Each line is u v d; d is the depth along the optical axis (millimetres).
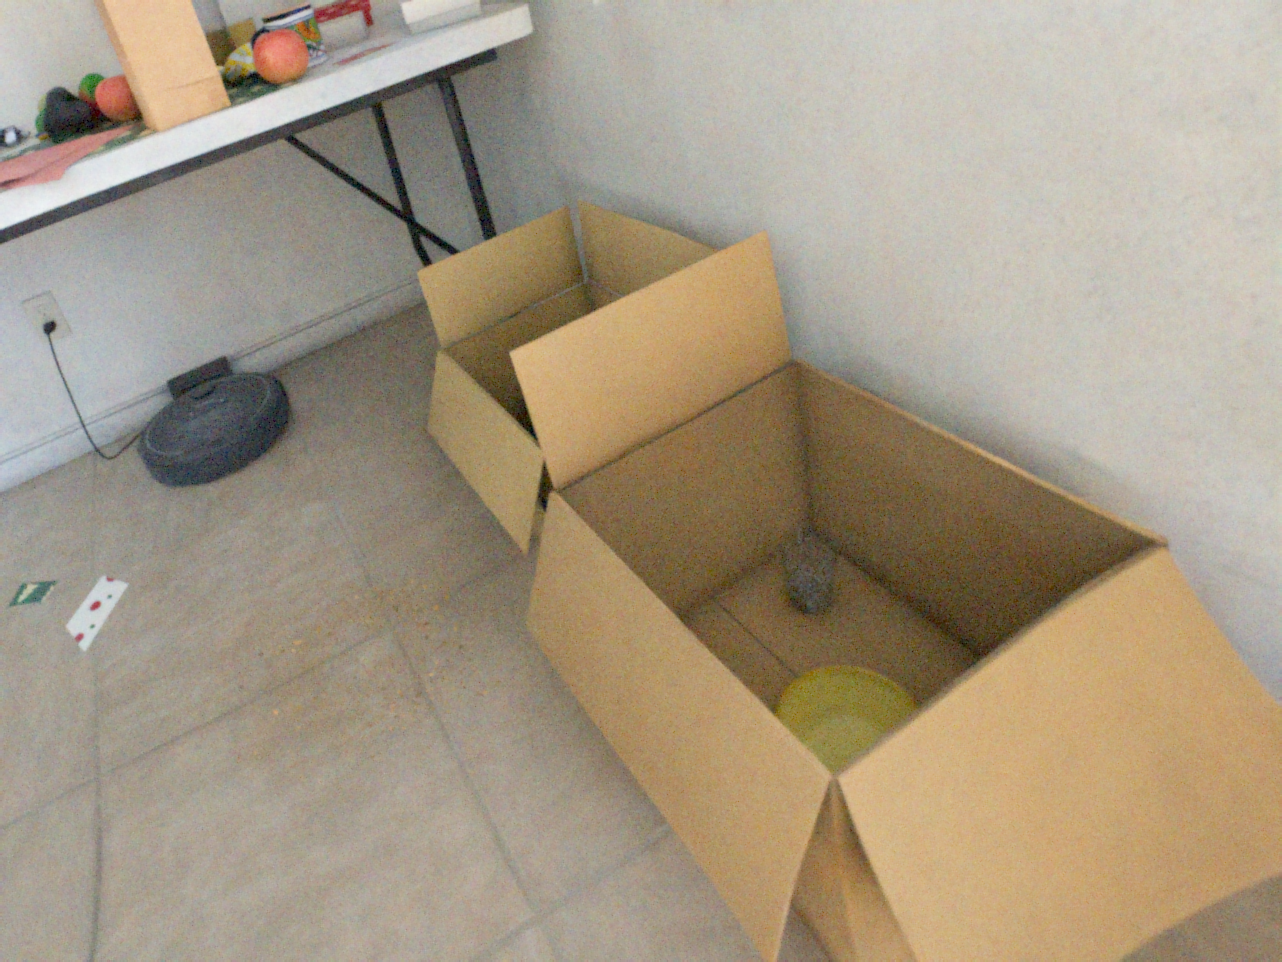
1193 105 540
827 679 826
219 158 1167
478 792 885
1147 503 680
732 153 1024
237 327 1941
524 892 770
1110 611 593
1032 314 707
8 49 1582
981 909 547
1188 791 595
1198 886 589
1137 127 569
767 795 570
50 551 1554
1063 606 585
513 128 1611
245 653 1177
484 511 1312
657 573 975
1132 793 585
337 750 986
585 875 769
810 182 917
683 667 666
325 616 1201
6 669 1273
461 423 1209
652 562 966
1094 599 590
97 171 1055
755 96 943
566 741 913
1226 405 601
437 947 746
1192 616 611
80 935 856
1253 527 631
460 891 788
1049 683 575
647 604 713
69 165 1040
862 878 585
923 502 842
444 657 1073
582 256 1555
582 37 1240
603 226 1266
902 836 535
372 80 1162
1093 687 585
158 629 1273
